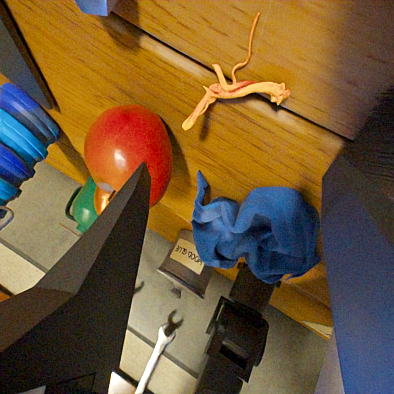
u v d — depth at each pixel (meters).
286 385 0.472
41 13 0.136
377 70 0.074
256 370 0.476
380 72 0.074
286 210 0.140
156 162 0.130
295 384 0.473
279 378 0.474
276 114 0.104
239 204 0.192
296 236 0.144
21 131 0.243
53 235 0.529
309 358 0.484
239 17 0.081
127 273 0.084
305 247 0.149
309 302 0.321
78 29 0.128
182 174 0.204
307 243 0.141
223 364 0.253
